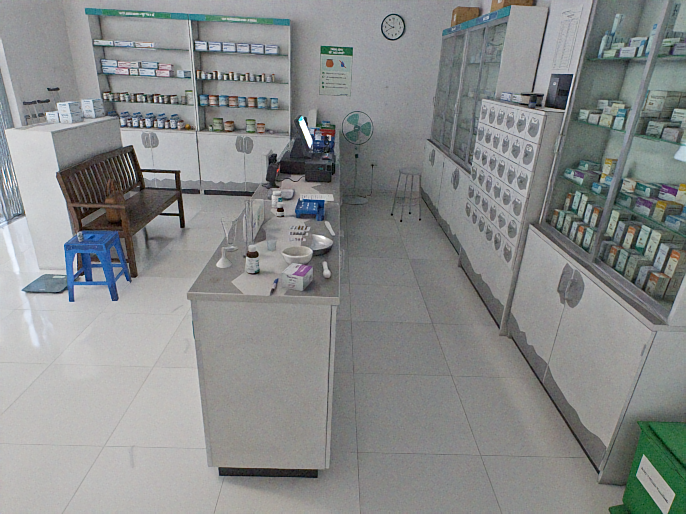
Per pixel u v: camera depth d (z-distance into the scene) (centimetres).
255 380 173.7
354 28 557.9
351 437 220.1
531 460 212.3
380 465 205.4
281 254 193.2
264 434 184.9
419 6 549.3
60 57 542.9
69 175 345.0
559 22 324.2
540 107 291.4
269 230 220.4
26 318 304.2
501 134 317.6
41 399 233.9
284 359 170.0
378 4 547.8
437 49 568.9
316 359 170.2
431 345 297.9
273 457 190.1
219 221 508.3
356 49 567.5
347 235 486.2
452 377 267.5
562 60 317.1
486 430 228.9
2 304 319.5
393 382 260.6
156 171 456.9
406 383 260.3
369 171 630.4
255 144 577.2
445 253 451.4
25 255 398.2
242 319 162.6
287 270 164.3
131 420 223.5
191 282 365.4
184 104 564.5
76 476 192.3
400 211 579.1
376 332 309.3
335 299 159.3
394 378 264.0
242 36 556.8
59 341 281.8
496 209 321.7
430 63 575.3
